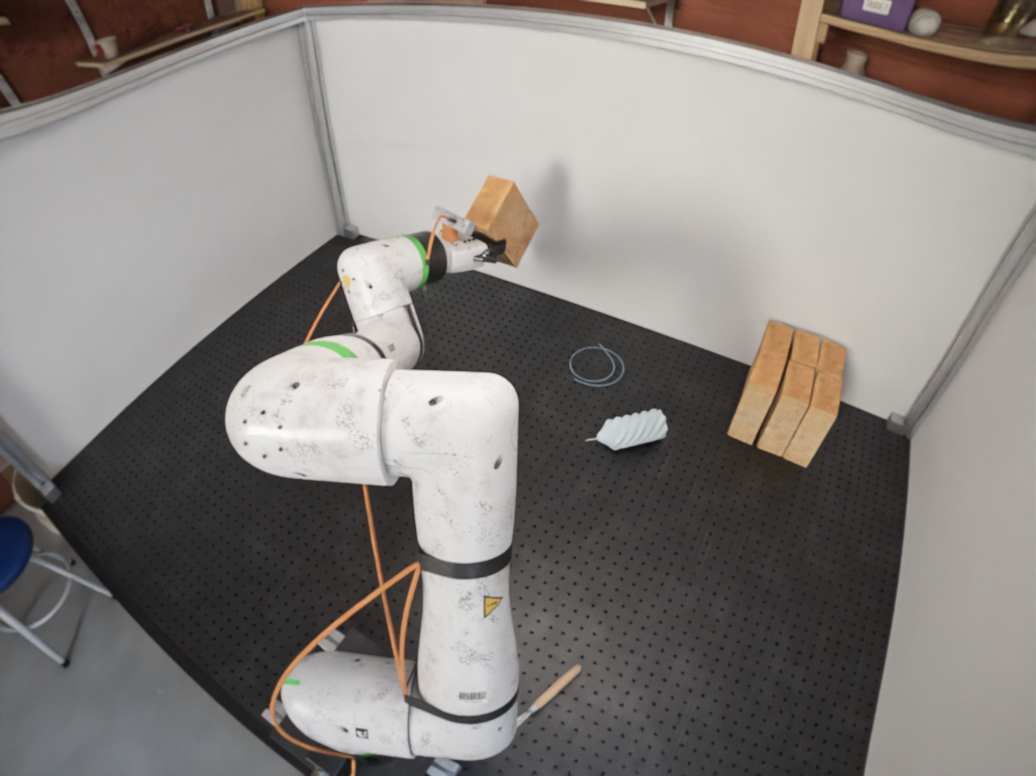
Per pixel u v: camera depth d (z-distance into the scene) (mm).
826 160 1000
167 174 1205
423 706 599
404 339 869
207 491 1158
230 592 994
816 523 1105
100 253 1112
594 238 1433
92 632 1639
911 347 1145
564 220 1442
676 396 1364
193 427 1286
